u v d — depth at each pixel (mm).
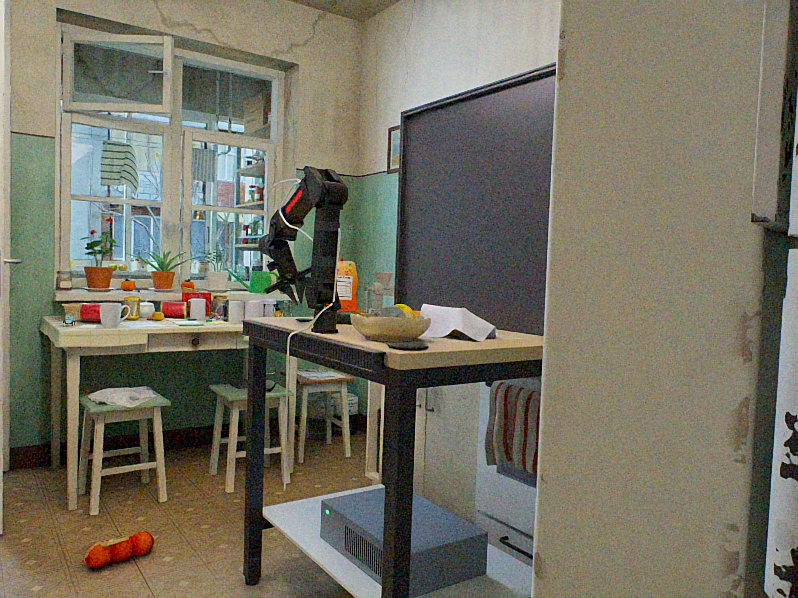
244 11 3547
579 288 125
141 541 2192
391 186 3710
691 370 112
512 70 2890
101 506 2637
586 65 124
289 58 3716
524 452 1915
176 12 3341
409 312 1552
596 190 123
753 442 107
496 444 2004
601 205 122
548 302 130
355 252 4051
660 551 116
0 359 2286
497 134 1918
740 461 107
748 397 106
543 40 2735
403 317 1500
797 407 84
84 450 2752
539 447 132
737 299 107
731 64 107
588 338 124
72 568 2105
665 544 115
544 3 2730
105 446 3274
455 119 2082
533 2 2783
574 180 126
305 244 3848
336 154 3930
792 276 86
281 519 1991
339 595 1993
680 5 112
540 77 1775
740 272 107
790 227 87
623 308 120
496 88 1911
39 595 1931
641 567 118
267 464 3224
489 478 2131
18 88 2961
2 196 2259
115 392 2711
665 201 114
